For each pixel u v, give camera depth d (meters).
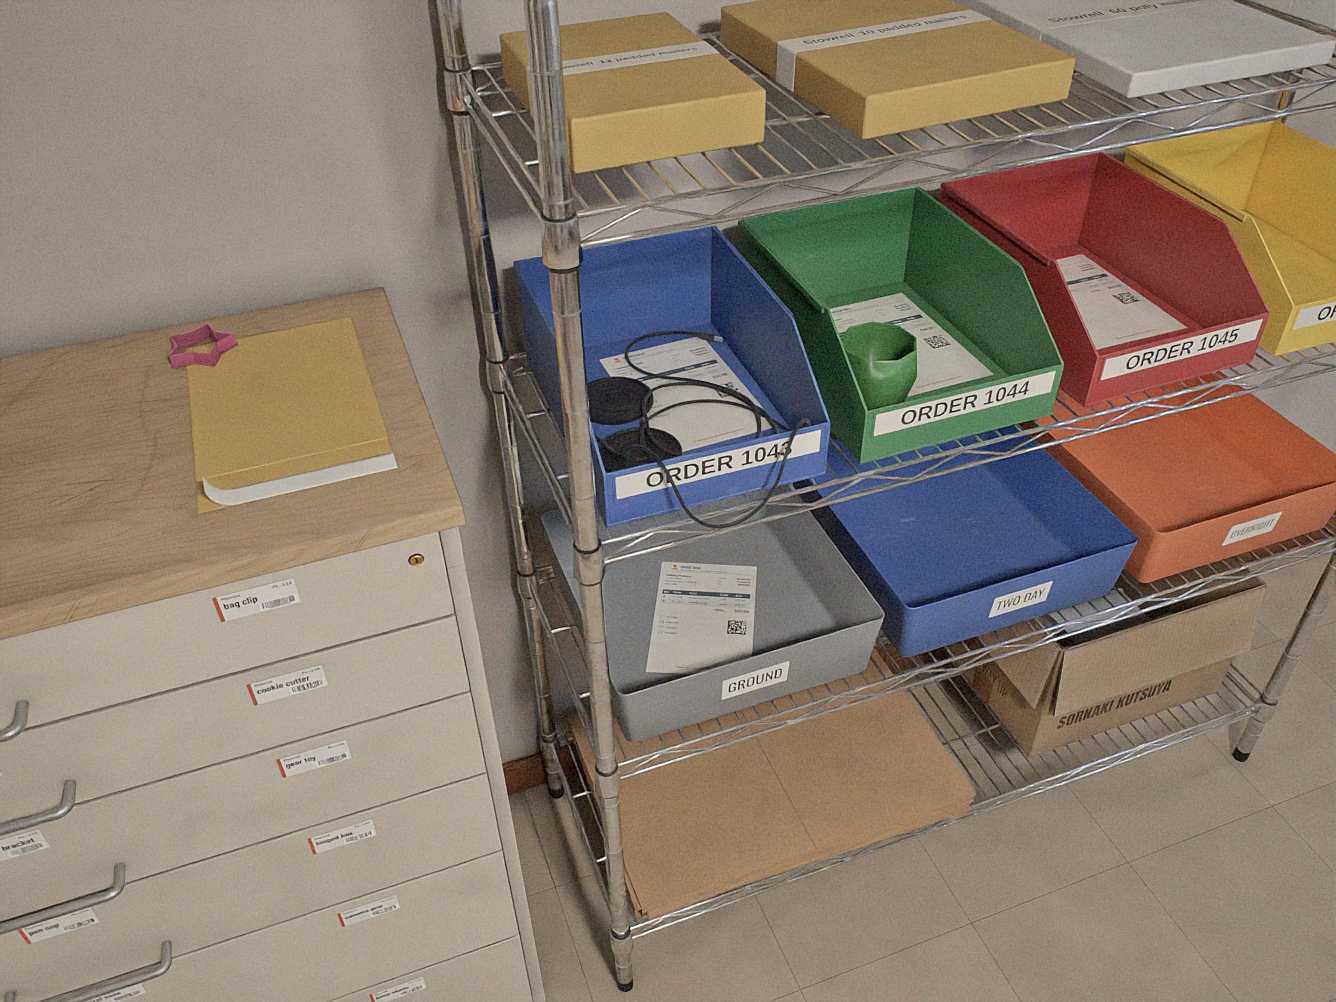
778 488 1.649
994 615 1.499
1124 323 1.433
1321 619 2.290
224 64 1.124
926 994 1.704
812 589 1.595
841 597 1.515
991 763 2.030
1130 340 1.402
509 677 1.822
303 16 1.123
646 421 1.267
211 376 1.171
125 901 1.171
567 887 1.853
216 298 1.266
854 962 1.745
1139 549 1.570
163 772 1.079
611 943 1.629
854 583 1.472
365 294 1.300
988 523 1.703
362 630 1.060
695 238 1.368
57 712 0.991
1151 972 1.724
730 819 1.722
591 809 1.969
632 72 1.014
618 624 1.553
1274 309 1.358
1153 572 1.579
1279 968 1.726
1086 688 1.736
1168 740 2.062
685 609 1.572
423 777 1.220
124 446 1.080
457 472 1.534
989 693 1.910
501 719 1.877
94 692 0.992
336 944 1.350
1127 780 1.996
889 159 0.977
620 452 1.237
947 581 1.607
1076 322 1.273
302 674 1.066
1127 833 1.913
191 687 1.029
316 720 1.110
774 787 1.766
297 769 1.142
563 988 1.721
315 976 1.375
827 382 1.253
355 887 1.296
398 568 1.030
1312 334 1.375
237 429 1.097
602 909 1.822
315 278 1.294
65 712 0.994
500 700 1.848
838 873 1.864
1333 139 1.747
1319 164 1.536
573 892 1.846
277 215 1.234
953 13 1.155
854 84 1.003
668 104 0.952
